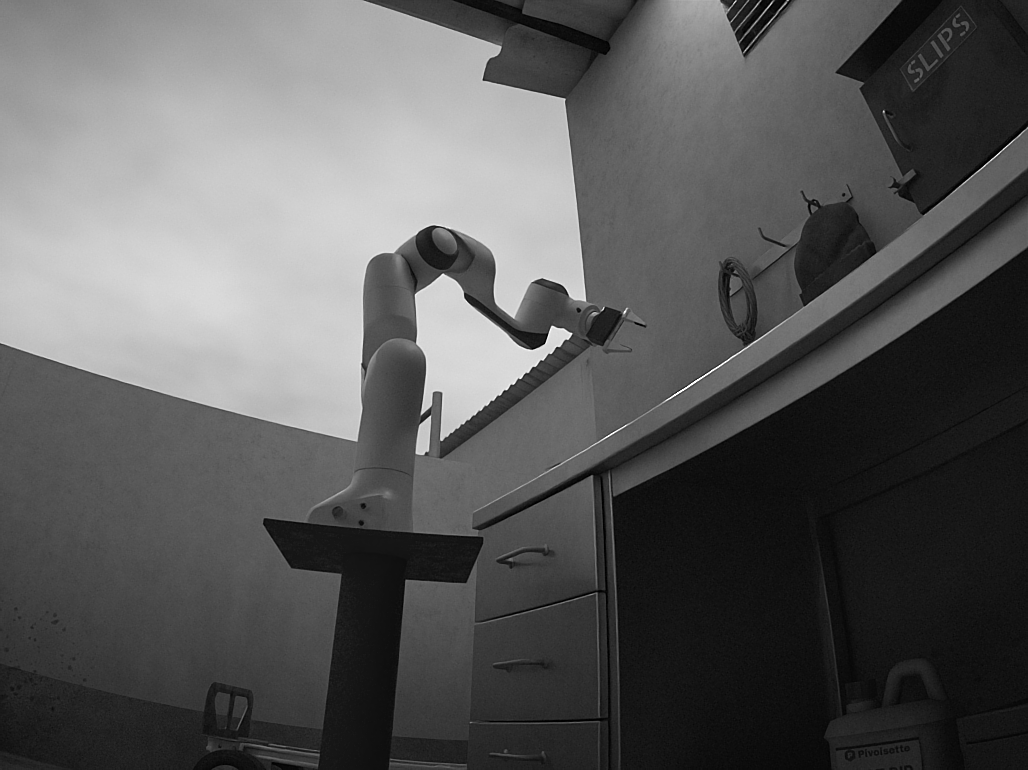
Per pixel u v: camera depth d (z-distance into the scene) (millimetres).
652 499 1122
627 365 2084
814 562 1127
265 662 2683
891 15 1273
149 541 2866
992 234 607
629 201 2387
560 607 1059
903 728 636
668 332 1947
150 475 3062
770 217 1690
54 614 2514
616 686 879
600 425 2105
